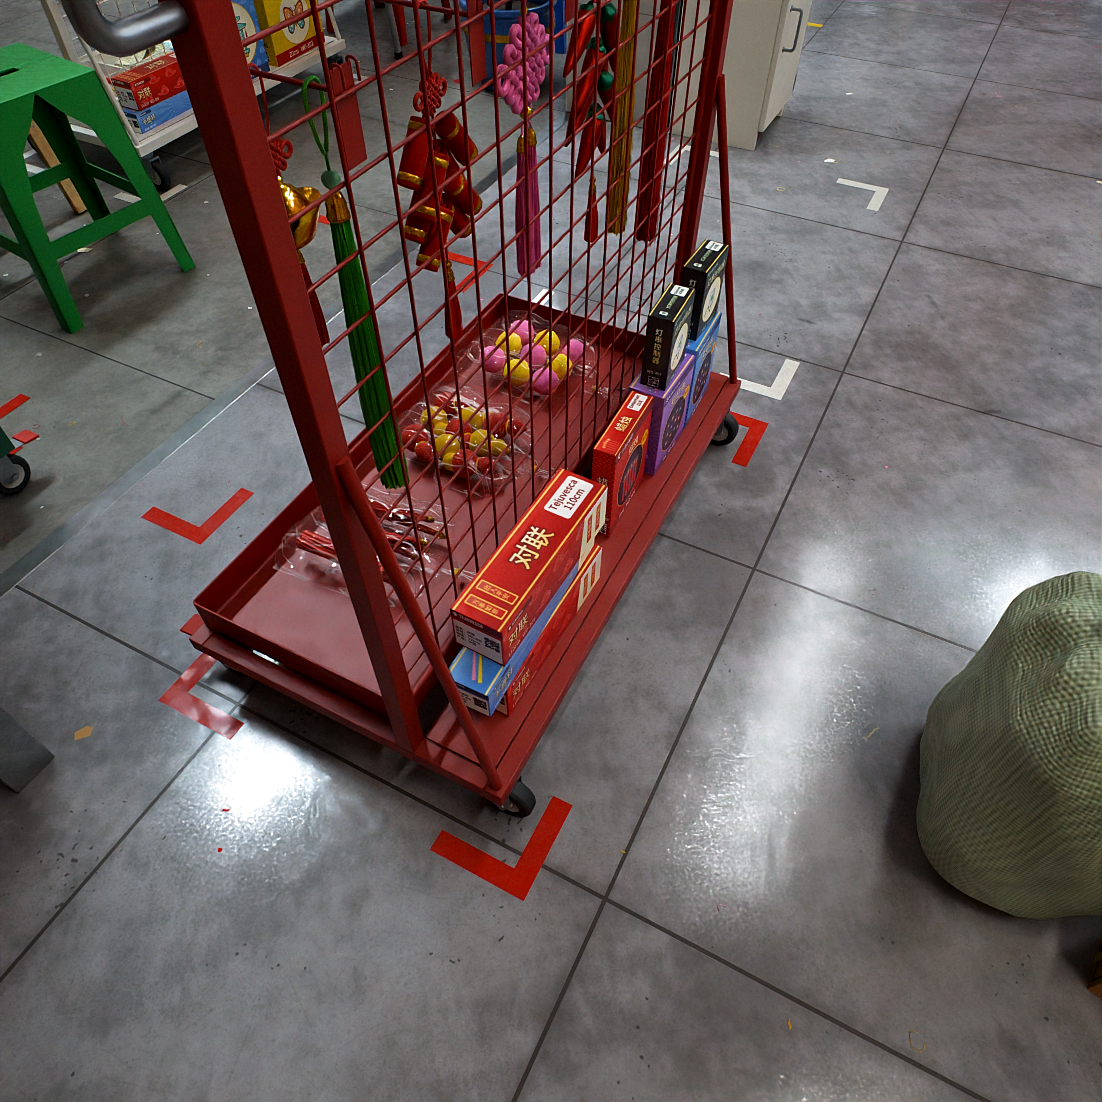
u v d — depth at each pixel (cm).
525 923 98.4
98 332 177.6
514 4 257.4
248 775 110.8
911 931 97.7
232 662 108.1
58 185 206.5
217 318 181.0
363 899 100.2
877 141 239.0
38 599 130.3
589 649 110.4
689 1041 90.3
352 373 168.1
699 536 138.8
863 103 256.9
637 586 131.8
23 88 154.5
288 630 110.7
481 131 244.0
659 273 192.7
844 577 132.9
